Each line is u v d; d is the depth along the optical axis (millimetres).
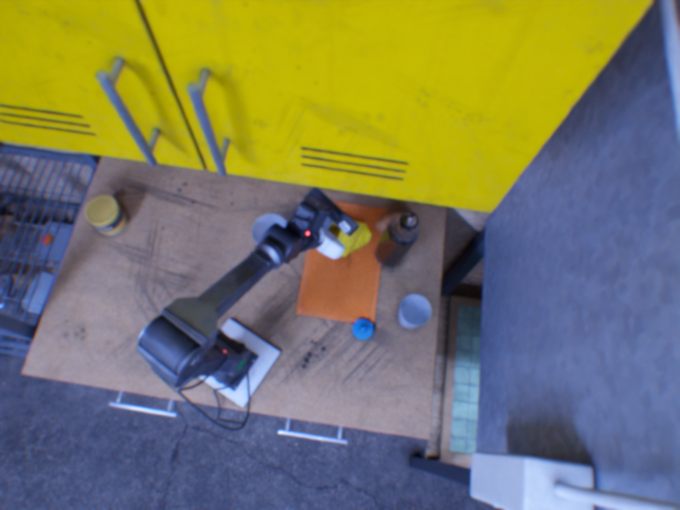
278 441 1888
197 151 669
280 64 484
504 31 406
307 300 1167
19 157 1409
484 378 1144
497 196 661
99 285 1163
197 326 704
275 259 837
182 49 483
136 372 1094
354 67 473
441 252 1228
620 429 592
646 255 594
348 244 1199
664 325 541
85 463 1831
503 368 1029
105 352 1107
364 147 599
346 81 493
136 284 1167
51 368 1089
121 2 437
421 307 1174
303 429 1908
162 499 1798
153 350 687
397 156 607
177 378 688
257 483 1831
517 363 956
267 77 505
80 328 1124
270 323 1146
